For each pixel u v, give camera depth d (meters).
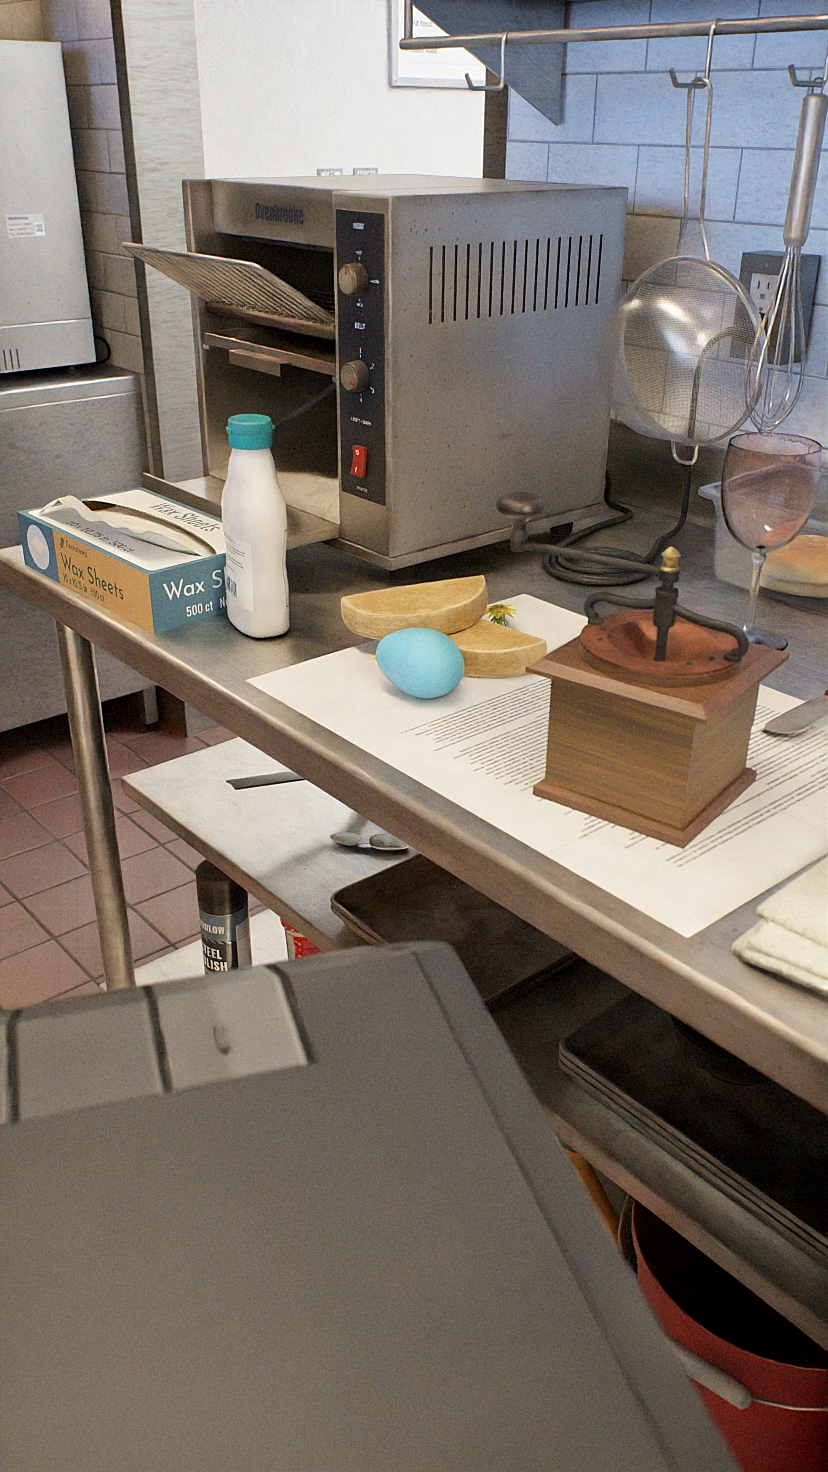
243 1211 0.393
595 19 1.486
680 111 1.434
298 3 2.475
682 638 0.868
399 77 2.674
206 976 0.535
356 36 2.586
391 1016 0.479
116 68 2.328
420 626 1.076
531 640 1.078
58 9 2.429
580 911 0.767
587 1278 0.372
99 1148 0.417
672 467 1.491
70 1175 0.406
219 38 2.395
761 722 1.001
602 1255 0.379
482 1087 0.446
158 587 1.145
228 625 1.182
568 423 1.355
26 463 2.513
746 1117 1.037
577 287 1.287
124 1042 0.465
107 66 2.353
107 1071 0.450
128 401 2.611
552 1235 0.386
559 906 0.781
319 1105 0.436
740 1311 1.226
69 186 2.427
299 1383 0.340
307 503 1.359
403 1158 0.414
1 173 2.335
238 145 2.501
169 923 2.285
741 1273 0.934
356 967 0.507
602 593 0.859
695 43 1.394
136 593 1.161
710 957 0.720
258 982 0.497
